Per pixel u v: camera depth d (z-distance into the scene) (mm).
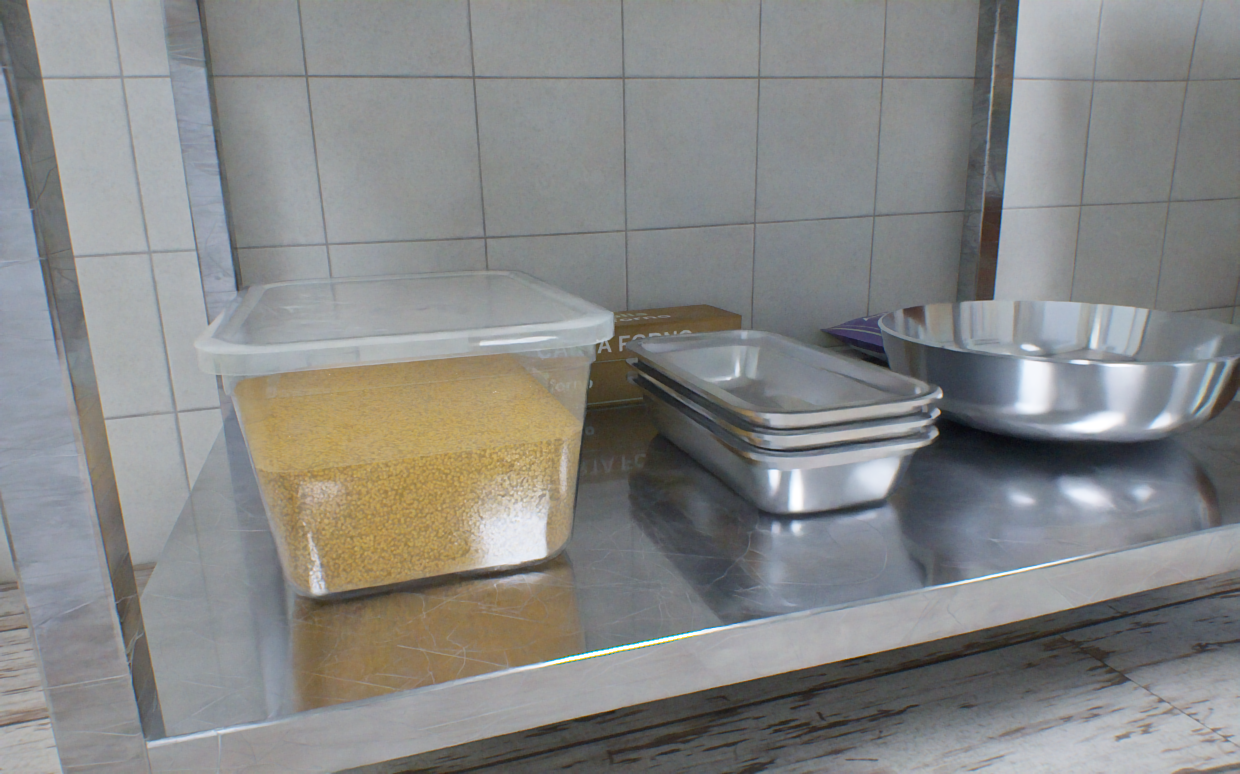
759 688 751
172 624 516
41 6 875
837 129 1178
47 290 344
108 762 399
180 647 490
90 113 911
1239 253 1465
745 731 694
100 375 978
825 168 1188
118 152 929
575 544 606
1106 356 943
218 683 453
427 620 510
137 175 940
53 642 378
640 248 1135
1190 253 1432
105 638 384
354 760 439
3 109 324
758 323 1217
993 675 758
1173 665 760
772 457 595
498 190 1060
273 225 993
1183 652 780
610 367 965
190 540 640
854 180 1206
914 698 730
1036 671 761
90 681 387
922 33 1181
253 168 972
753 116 1137
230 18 929
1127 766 636
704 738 687
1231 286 1479
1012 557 567
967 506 654
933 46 1191
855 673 769
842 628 515
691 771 650
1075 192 1327
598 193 1099
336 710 429
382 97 994
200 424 1023
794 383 820
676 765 657
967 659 785
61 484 363
